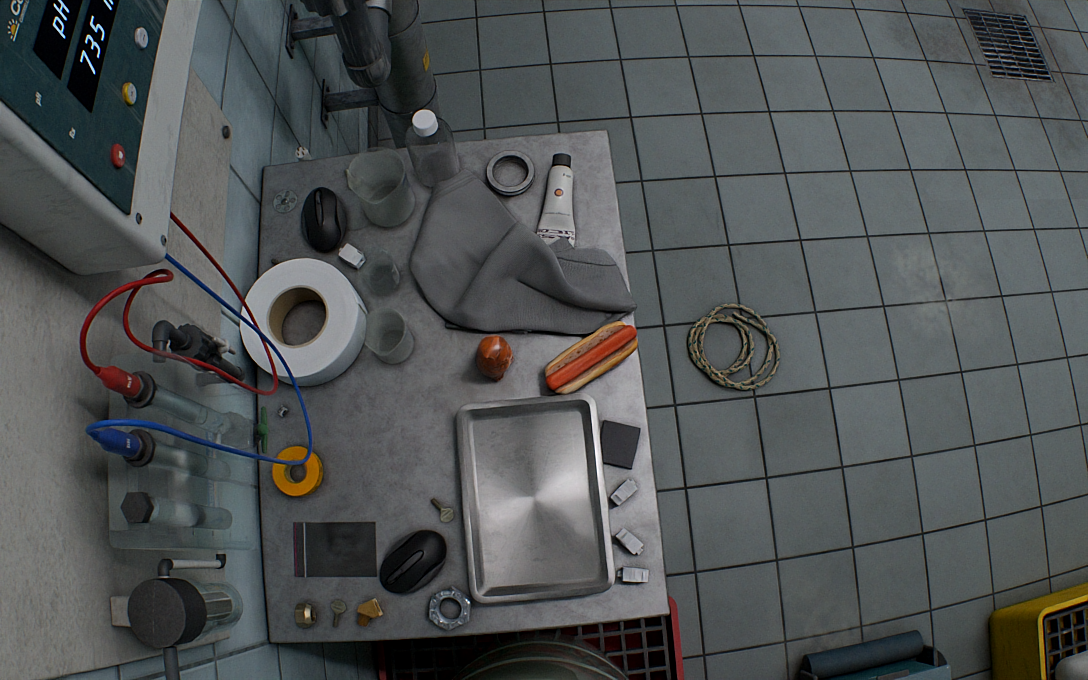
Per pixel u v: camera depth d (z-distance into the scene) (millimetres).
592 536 889
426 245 956
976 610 1644
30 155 340
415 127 887
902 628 1639
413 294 971
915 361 1813
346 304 910
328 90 1418
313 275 921
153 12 470
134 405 511
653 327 1835
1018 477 1731
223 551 630
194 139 755
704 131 1979
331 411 931
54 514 448
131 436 486
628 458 910
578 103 2000
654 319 1840
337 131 1524
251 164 980
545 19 2078
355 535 891
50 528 440
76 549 469
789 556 1691
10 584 382
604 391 938
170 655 494
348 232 994
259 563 877
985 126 2008
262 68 1032
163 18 488
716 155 1960
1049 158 1985
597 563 880
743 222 1909
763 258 1883
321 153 1380
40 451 442
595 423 897
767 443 1761
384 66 988
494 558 882
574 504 899
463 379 942
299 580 876
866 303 1853
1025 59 2103
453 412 931
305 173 1018
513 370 945
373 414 930
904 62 2060
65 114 361
